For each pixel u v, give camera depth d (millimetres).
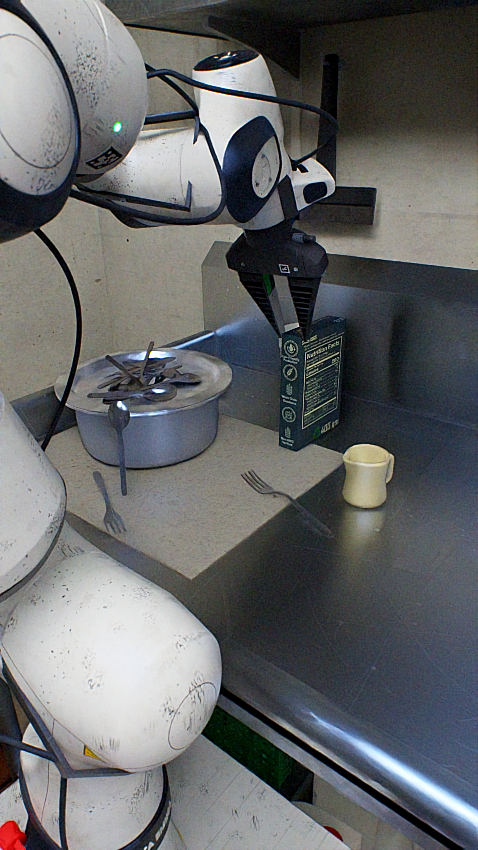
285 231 747
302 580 699
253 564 726
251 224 715
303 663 590
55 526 349
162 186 604
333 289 1122
